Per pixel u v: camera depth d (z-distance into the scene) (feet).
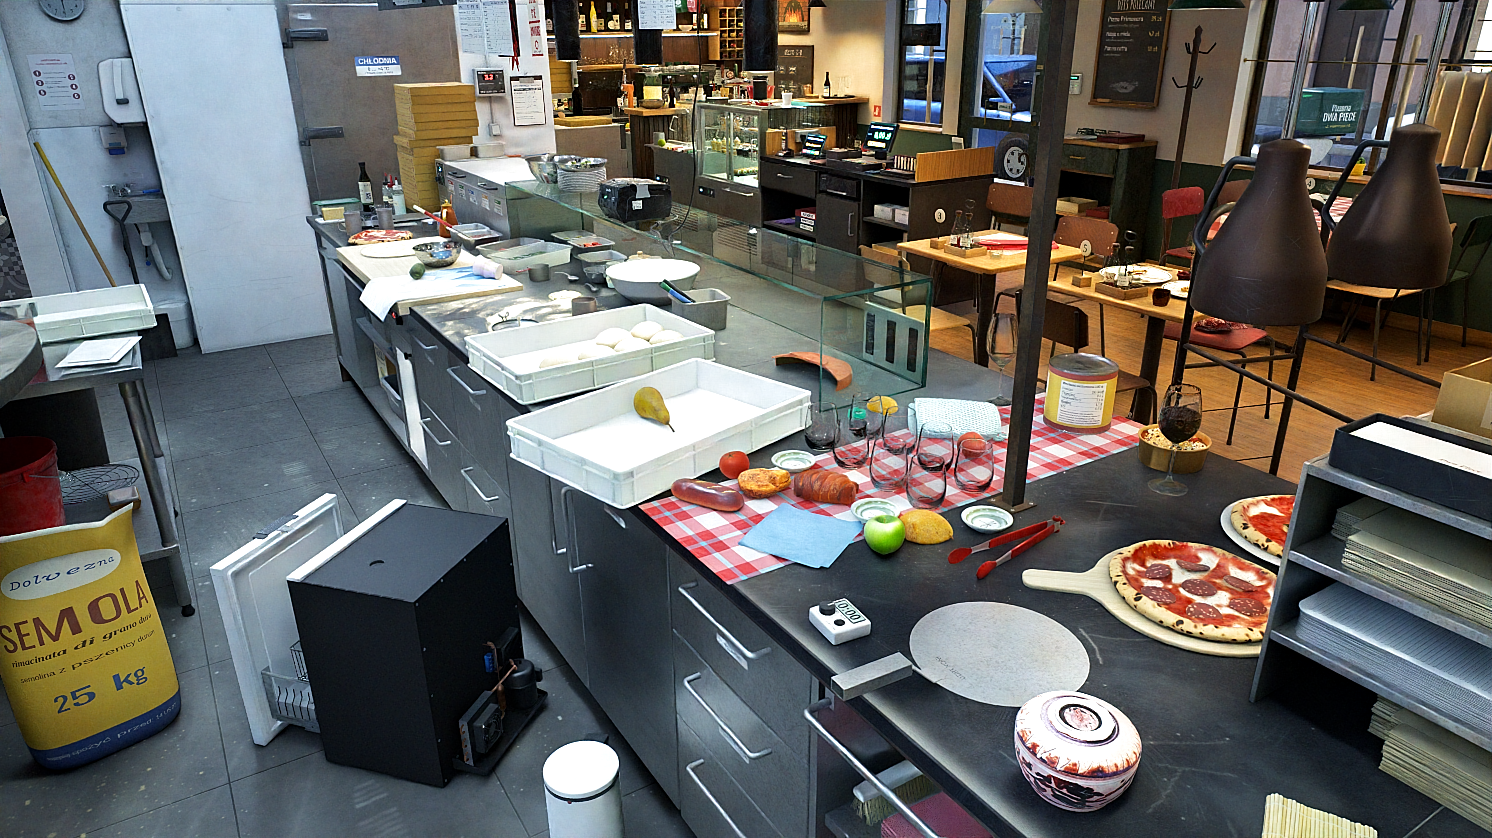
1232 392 16.718
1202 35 22.378
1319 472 4.005
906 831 5.188
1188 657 4.835
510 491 9.477
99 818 7.943
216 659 9.938
